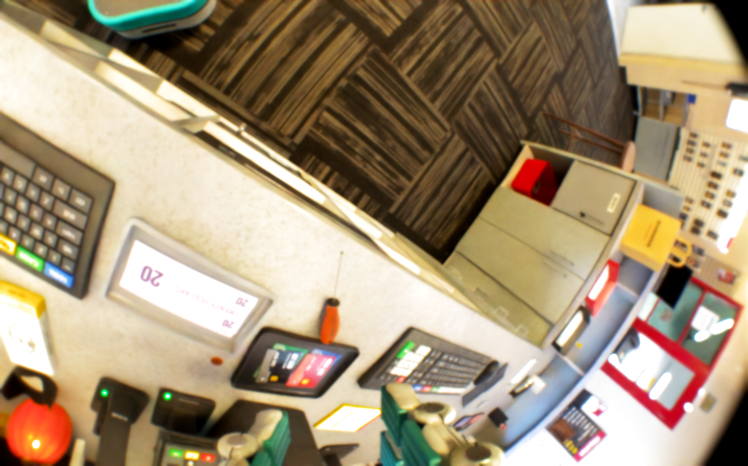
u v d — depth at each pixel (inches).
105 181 7.26
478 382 27.13
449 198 64.00
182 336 10.69
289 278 12.42
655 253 31.61
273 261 11.77
